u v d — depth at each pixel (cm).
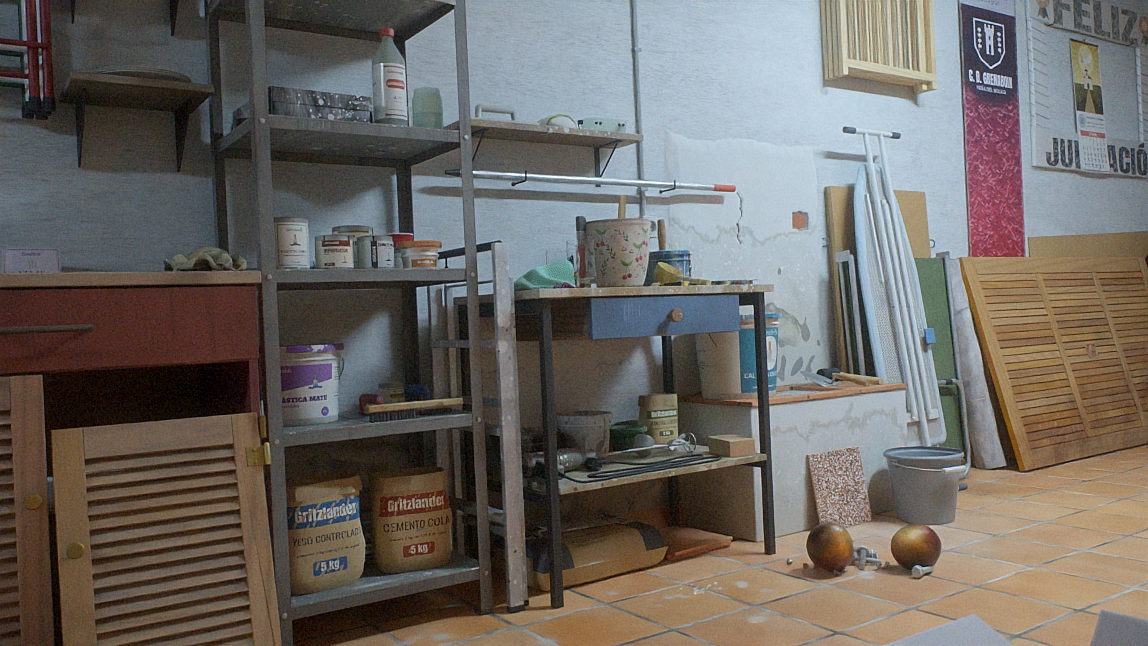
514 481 232.9
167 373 228.3
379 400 229.6
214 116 235.8
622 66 312.5
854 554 261.6
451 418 227.7
